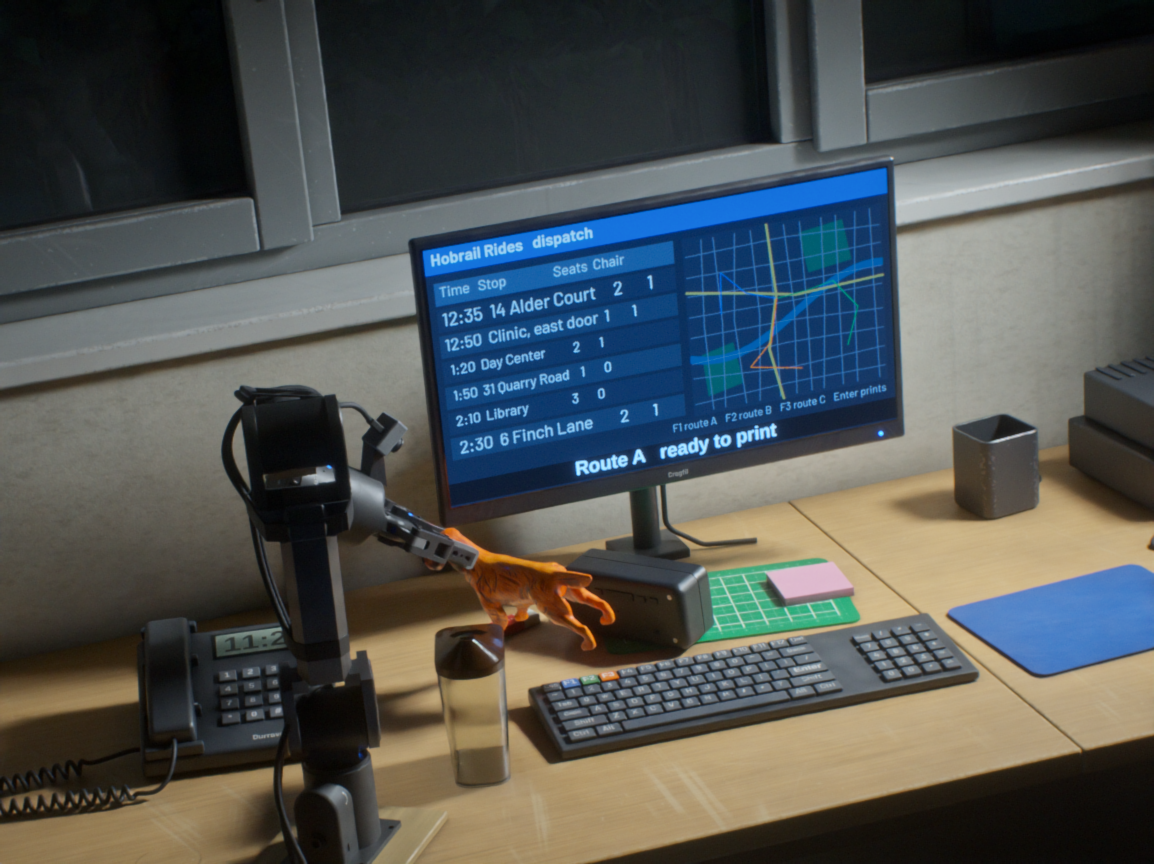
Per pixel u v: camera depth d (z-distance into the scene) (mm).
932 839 3337
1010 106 3145
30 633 2921
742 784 2473
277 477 2541
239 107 2911
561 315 2746
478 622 2885
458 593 2965
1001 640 2696
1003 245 3084
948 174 3095
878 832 3242
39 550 2892
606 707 2617
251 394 2271
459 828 2451
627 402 2800
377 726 2361
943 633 2692
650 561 2779
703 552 3001
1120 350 3173
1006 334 3124
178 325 2858
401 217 3011
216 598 2967
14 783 2619
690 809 2439
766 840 2412
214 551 2947
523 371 2756
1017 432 3027
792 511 3088
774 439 2861
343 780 2375
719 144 3118
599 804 2466
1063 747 2477
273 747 2605
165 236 2922
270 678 2685
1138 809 3406
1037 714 2545
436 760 2585
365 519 2588
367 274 2966
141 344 2828
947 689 2614
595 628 2805
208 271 2971
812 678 2624
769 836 2411
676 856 2392
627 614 2769
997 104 3140
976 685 2616
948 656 2641
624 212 2728
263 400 2510
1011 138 3184
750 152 3100
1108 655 2639
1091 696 2569
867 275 2825
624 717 2587
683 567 2754
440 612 2921
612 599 2773
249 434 2222
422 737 2636
